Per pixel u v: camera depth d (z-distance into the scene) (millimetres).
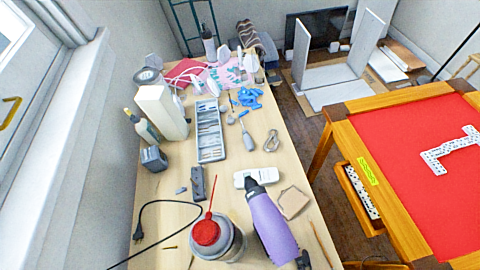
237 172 622
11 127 421
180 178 646
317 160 1116
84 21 631
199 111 778
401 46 2242
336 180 1451
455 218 588
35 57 514
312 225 553
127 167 700
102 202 548
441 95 856
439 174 654
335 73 2069
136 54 998
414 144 731
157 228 564
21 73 469
